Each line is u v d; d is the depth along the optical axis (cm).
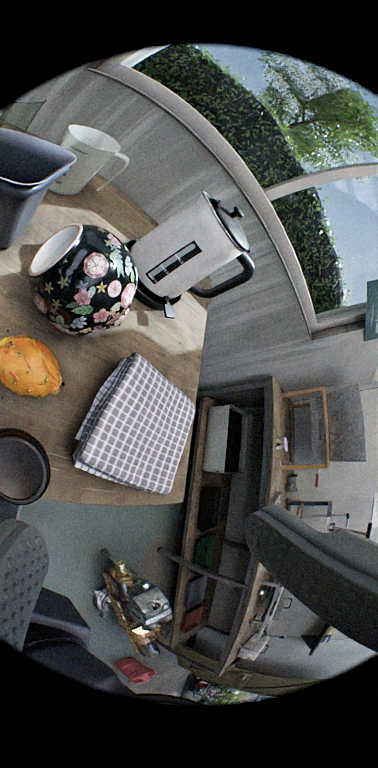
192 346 47.4
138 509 112.1
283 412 129.6
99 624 39.2
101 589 60.8
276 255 50.5
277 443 108.2
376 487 89.6
